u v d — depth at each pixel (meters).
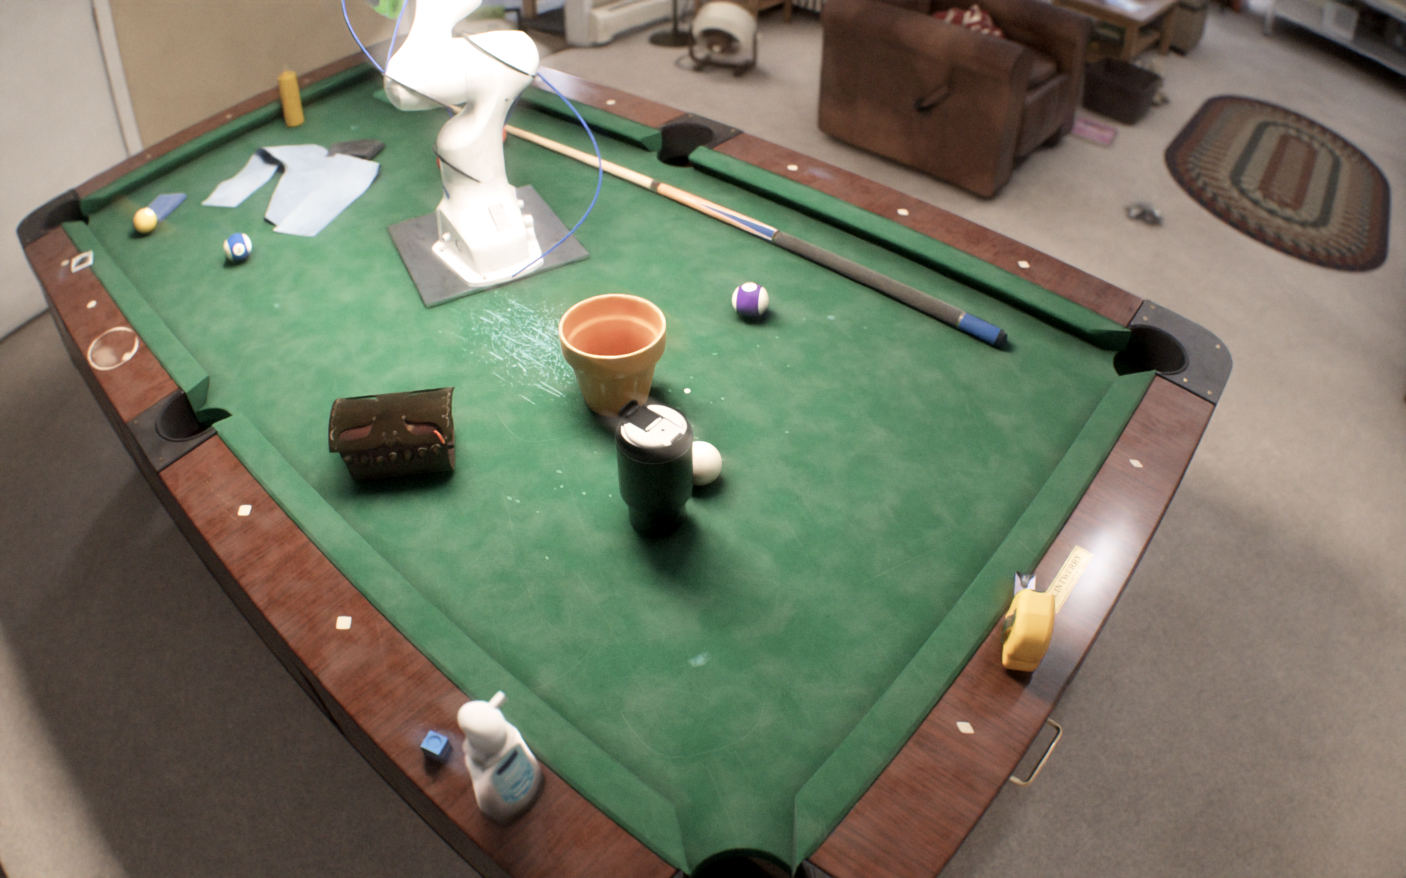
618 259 1.578
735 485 1.189
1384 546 2.024
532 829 0.786
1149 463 1.161
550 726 0.876
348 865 1.449
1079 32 3.317
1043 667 0.927
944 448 1.244
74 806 1.425
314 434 1.242
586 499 1.166
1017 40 3.523
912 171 3.469
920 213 1.636
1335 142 4.216
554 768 0.838
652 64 4.274
